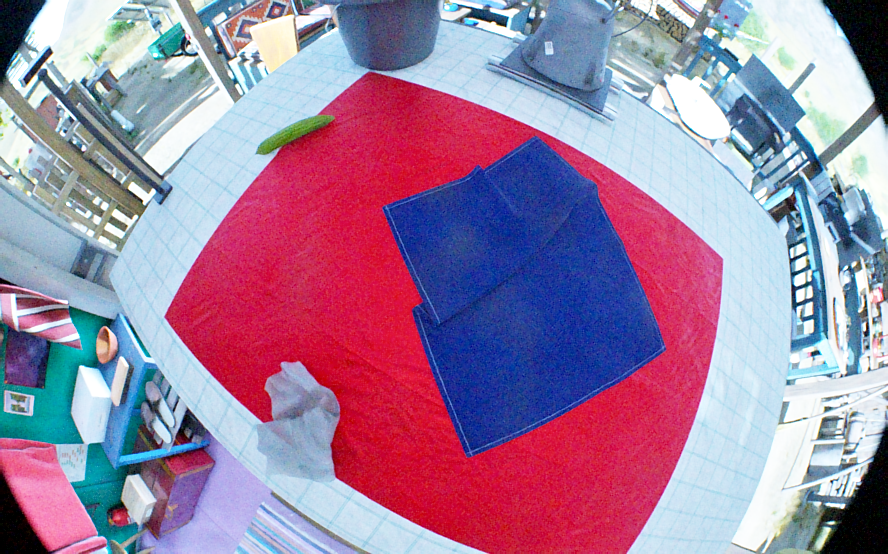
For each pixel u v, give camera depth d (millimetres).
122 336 571
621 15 2669
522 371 409
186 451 872
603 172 533
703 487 316
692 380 395
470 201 497
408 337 425
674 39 2830
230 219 487
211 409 374
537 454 369
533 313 434
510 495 348
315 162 526
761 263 482
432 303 429
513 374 408
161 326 415
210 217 490
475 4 1617
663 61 2254
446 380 405
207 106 1803
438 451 373
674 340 422
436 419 388
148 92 2125
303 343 418
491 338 425
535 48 553
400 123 559
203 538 806
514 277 455
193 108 1819
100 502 416
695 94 1102
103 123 807
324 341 421
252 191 507
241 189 510
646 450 360
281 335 421
